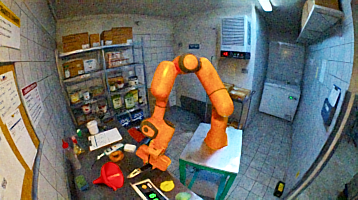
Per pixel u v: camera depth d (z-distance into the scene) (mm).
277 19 1837
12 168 109
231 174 642
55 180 361
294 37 2222
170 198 533
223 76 2369
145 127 633
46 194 223
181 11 2251
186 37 2630
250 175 1402
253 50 1781
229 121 2236
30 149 257
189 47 2662
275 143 1887
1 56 128
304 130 1254
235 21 1574
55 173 402
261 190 1137
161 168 657
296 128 1815
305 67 2018
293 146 1566
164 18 2650
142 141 1566
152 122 647
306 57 1940
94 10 1471
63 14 1151
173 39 3057
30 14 312
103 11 1634
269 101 2741
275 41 2689
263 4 1173
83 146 862
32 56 445
